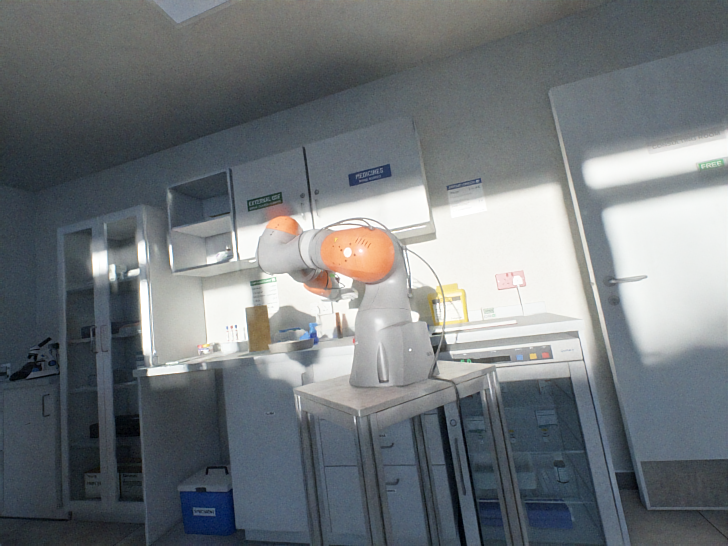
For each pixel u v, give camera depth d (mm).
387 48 1975
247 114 2405
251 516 1595
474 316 1913
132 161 2791
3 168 2649
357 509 1457
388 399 737
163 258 2196
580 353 1262
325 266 1035
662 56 1777
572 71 1895
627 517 1466
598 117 1677
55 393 2170
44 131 2280
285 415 1590
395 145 1815
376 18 1761
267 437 1606
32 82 1860
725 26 1710
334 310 2176
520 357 1313
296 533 1593
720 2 1725
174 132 2495
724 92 1554
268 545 1616
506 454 908
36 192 3098
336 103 2300
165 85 2020
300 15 1682
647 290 1559
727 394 1452
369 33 1850
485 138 1999
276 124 2422
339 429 1510
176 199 2297
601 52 1862
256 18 1664
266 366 1640
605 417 1713
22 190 3018
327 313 2153
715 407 1458
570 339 1277
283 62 1970
